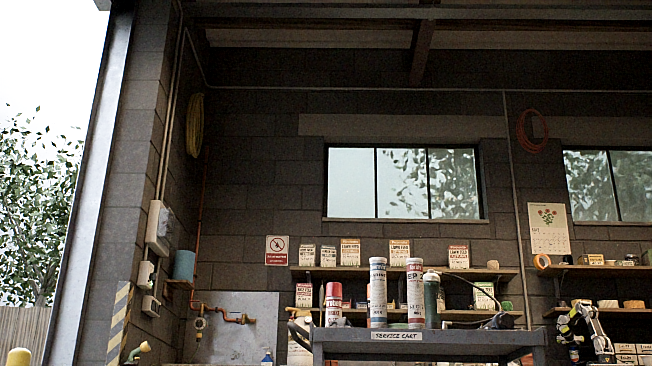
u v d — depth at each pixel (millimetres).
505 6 3851
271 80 4869
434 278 2319
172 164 3901
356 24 4421
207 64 4898
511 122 4689
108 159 3350
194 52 4382
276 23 4434
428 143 4760
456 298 4164
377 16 3938
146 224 3383
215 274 4253
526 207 4415
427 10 3873
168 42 3775
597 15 3885
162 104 3662
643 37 4776
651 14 3866
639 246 4295
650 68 4862
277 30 4818
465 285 4198
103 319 3047
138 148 3417
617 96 4766
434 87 4821
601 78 4832
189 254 3858
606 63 4887
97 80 3549
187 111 4156
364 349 2270
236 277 4243
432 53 4947
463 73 4868
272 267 4268
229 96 4815
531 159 4565
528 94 4790
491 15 3906
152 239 3343
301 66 4916
